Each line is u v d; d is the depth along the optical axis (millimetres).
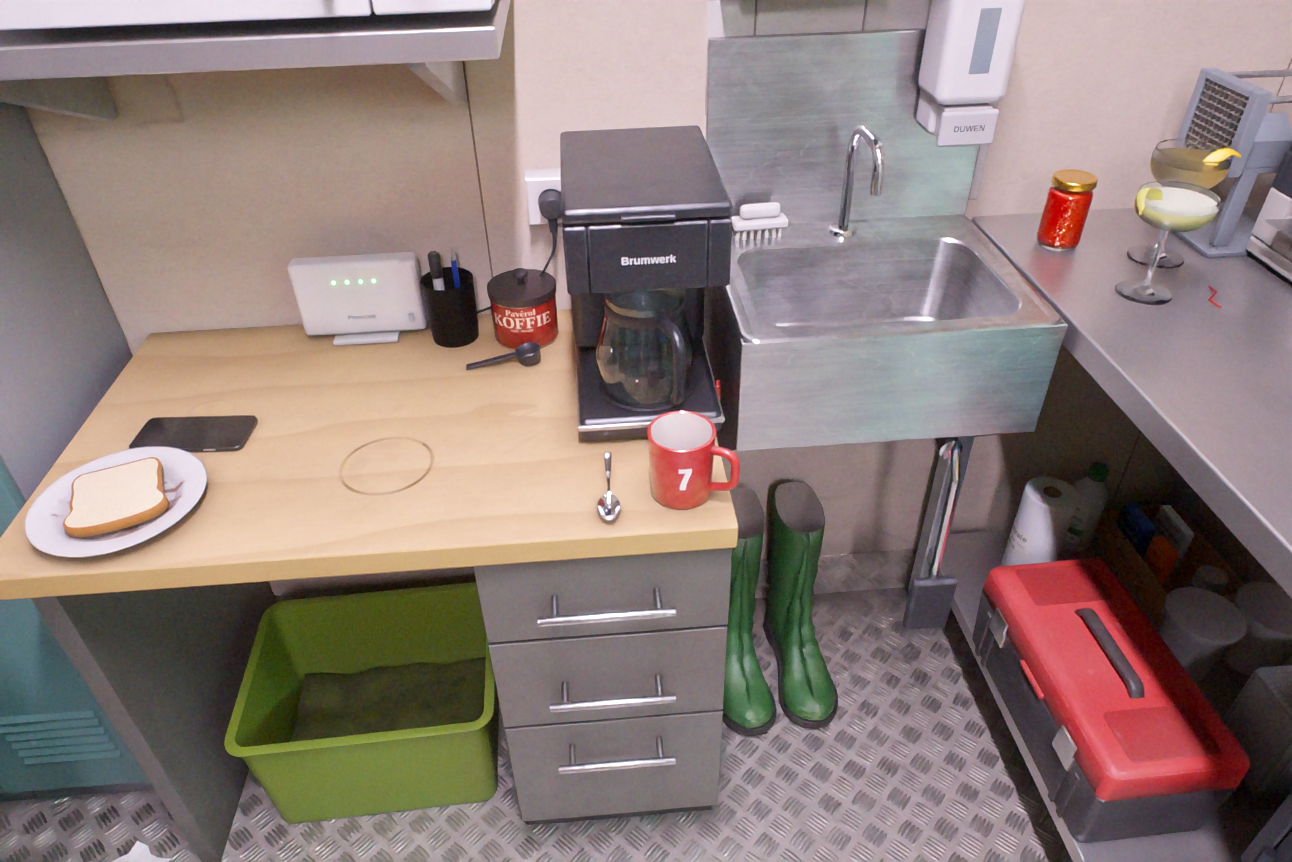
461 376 1285
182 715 1377
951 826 1498
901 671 1757
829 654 1795
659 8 1187
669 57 1226
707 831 1500
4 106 1151
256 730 1464
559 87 1239
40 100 1033
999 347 1123
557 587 1079
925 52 1208
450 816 1532
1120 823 1234
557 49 1208
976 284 1281
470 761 1460
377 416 1209
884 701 1702
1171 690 1260
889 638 1825
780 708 1694
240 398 1252
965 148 1320
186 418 1199
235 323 1421
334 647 1671
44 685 1337
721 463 1110
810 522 1681
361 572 1013
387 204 1321
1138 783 1167
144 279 1363
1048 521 1549
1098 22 1243
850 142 1253
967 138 1208
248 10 814
